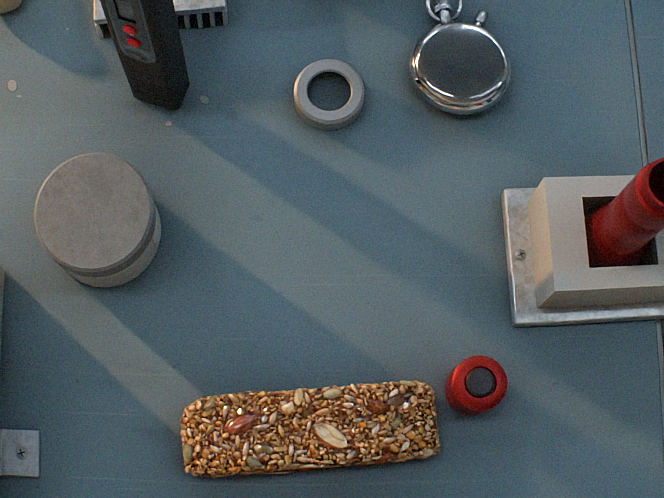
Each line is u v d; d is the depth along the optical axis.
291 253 0.538
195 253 0.533
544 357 0.536
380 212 0.550
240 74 0.564
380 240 0.545
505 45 0.586
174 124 0.552
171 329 0.520
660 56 0.595
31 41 0.558
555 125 0.575
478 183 0.560
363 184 0.553
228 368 0.517
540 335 0.539
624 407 0.532
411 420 0.502
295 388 0.518
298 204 0.546
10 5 0.552
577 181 0.515
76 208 0.492
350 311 0.533
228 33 0.571
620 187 0.516
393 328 0.532
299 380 0.519
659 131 0.581
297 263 0.537
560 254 0.503
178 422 0.506
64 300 0.518
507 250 0.545
